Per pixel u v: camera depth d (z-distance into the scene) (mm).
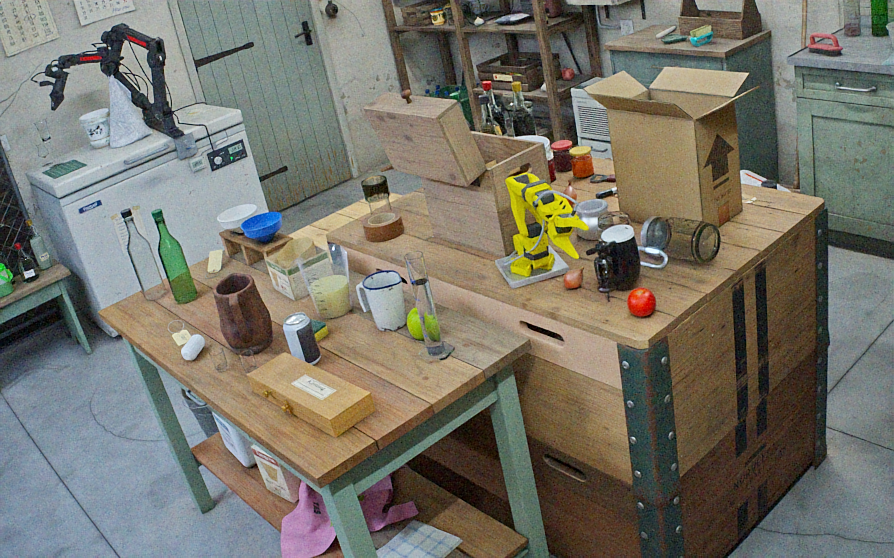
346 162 5745
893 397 2766
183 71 4859
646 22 4685
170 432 2775
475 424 2466
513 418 2094
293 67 5330
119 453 3347
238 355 2207
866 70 3231
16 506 3124
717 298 1952
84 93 4503
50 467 3334
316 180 5622
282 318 2342
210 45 4934
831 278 3531
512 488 2193
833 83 3405
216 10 4907
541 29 4667
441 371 1960
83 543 2867
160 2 4671
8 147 4279
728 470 2176
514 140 2340
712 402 2040
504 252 2262
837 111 3438
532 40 5396
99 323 4337
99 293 4128
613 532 2179
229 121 4394
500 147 2396
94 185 4001
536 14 4645
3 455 3473
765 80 4177
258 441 1878
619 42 4370
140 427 3496
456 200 2321
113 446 3400
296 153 5480
